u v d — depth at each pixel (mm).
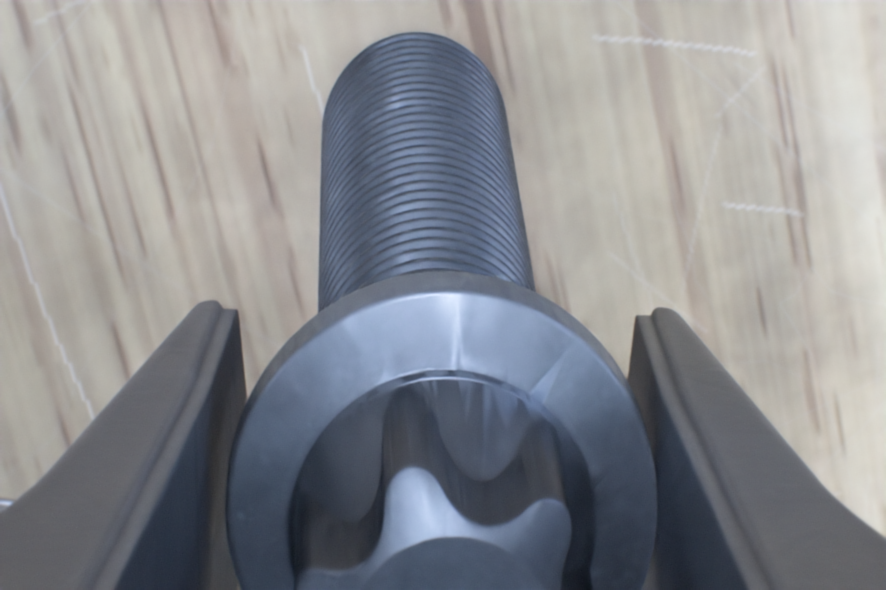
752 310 196
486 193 160
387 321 130
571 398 132
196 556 130
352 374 131
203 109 187
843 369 198
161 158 188
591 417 132
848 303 196
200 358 137
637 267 194
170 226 191
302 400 131
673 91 188
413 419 127
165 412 126
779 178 191
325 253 161
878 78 189
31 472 199
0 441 197
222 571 143
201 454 130
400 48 181
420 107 170
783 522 110
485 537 122
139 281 192
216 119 187
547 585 123
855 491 203
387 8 184
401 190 158
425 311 130
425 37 184
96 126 187
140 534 109
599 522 135
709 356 138
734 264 194
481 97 178
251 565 135
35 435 197
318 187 190
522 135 189
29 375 195
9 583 101
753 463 119
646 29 186
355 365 131
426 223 152
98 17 184
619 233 193
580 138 189
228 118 187
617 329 196
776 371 198
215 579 140
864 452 201
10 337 194
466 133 168
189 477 125
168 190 189
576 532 131
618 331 196
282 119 188
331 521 128
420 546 122
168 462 119
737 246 194
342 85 182
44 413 197
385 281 132
